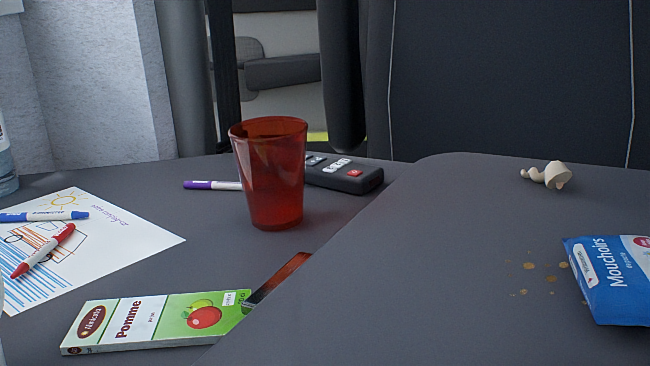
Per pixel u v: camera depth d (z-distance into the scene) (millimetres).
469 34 816
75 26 805
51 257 547
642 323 358
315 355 370
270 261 517
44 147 904
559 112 803
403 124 913
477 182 591
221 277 498
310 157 686
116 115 827
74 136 880
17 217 616
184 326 429
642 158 782
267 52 1788
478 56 822
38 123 891
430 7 826
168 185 687
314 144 1793
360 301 419
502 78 819
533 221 511
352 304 416
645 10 718
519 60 800
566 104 795
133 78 790
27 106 873
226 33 799
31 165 890
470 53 826
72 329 434
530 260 454
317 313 409
